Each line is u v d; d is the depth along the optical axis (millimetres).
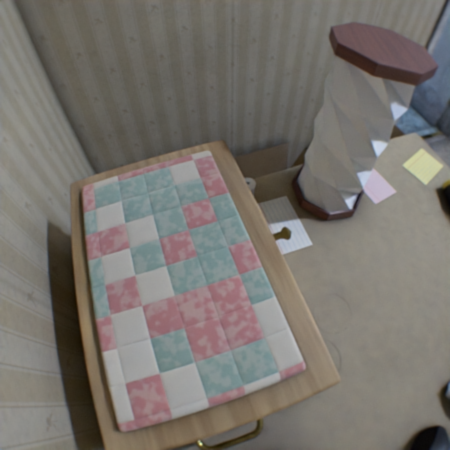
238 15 617
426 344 350
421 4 727
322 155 394
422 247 433
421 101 1751
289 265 418
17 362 197
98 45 549
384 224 456
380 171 520
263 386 205
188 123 854
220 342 222
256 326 228
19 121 352
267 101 900
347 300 389
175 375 207
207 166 318
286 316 242
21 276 257
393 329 365
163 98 745
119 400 195
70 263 413
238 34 663
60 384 249
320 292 396
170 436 191
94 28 513
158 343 220
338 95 299
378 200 482
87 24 499
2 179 270
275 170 1140
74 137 692
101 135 755
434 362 336
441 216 466
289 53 767
